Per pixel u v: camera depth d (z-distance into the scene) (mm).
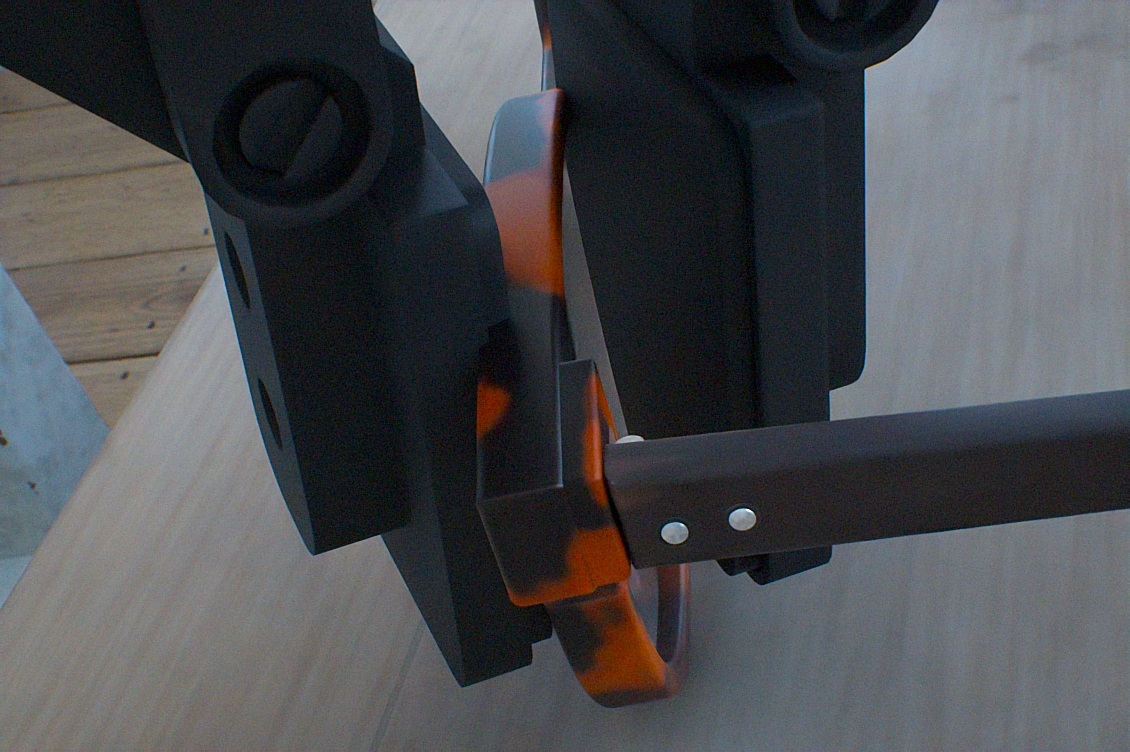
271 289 132
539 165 143
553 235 136
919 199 208
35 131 2262
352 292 134
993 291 192
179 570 190
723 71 134
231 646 179
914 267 199
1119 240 193
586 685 141
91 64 119
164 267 1927
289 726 169
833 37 133
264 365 141
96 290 1925
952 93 224
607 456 121
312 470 141
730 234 134
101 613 188
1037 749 146
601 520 121
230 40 115
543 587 124
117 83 120
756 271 135
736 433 122
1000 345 185
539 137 147
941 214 205
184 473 203
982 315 189
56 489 477
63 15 117
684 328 146
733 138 131
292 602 182
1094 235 195
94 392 1774
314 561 186
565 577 124
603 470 121
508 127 150
